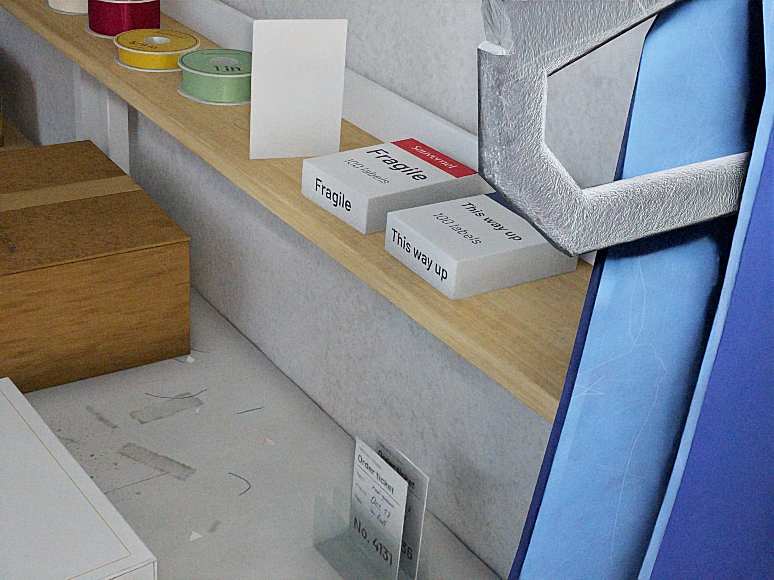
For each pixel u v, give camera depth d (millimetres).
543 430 951
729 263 149
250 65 1078
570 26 125
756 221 145
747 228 147
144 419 1220
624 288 175
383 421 1166
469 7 914
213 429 1214
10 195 1325
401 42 1000
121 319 1270
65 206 1312
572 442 185
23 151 1454
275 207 889
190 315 1426
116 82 1108
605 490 201
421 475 973
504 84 123
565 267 798
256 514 1096
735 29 163
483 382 1007
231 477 1143
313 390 1280
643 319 183
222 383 1294
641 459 203
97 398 1247
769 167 142
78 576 863
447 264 747
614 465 199
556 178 134
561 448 183
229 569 1025
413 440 1125
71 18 1279
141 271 1256
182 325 1320
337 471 1166
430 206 813
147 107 1057
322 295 1216
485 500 1044
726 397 158
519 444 983
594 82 816
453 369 1041
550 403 659
